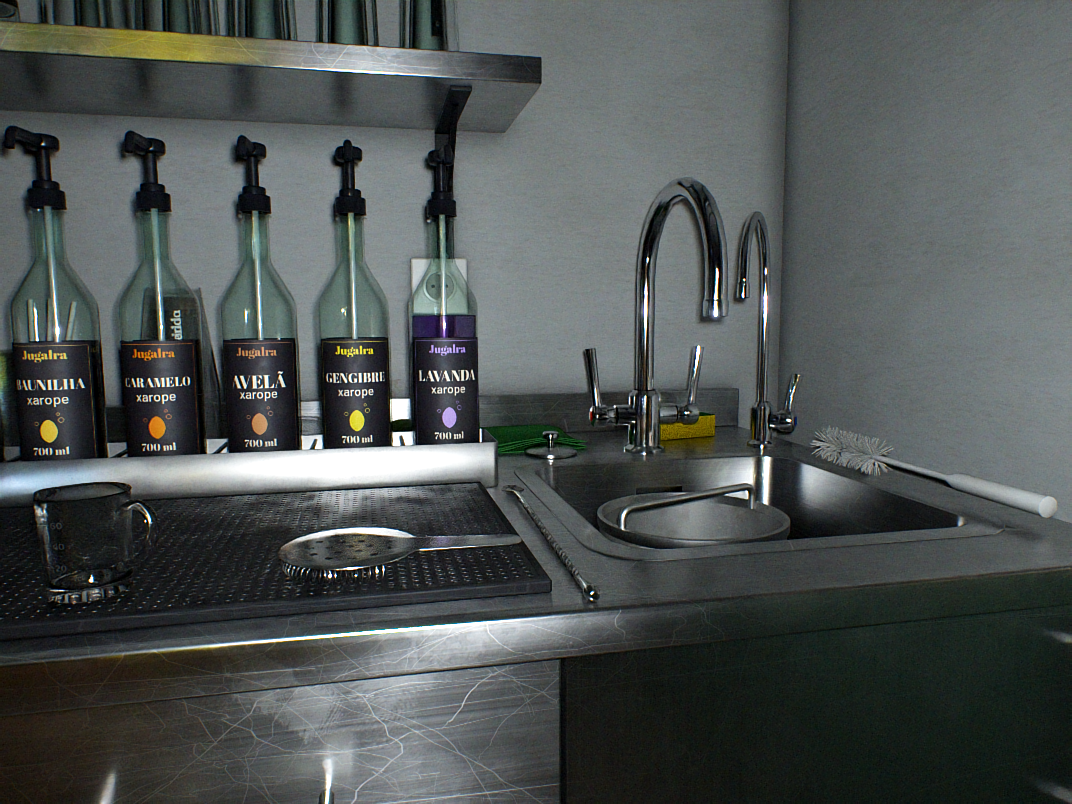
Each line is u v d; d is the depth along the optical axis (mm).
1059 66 722
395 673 431
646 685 487
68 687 394
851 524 802
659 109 1144
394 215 1079
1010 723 554
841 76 1049
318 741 446
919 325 915
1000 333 798
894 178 950
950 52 854
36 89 873
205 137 1016
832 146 1074
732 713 503
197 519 630
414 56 832
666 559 542
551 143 1115
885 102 962
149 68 803
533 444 1030
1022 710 555
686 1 1135
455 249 1102
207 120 1014
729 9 1151
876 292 990
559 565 533
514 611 450
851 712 523
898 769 537
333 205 1060
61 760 416
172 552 541
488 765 470
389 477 753
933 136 883
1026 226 763
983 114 811
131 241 1010
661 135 1149
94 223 999
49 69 804
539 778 479
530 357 1143
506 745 471
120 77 832
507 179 1107
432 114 992
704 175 1171
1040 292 749
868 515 775
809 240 1136
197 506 673
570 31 1104
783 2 1168
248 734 437
